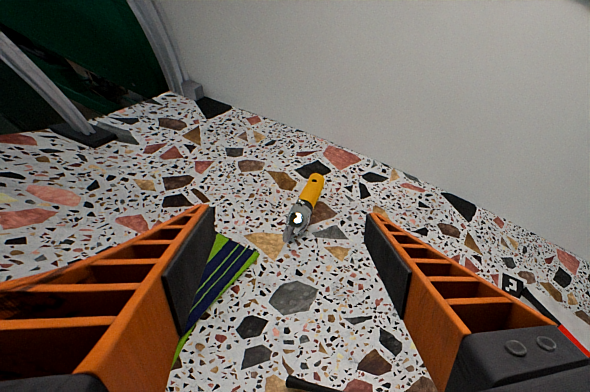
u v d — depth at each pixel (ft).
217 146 2.111
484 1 1.694
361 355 1.877
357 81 2.221
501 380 0.167
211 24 1.851
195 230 0.224
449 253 2.646
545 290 2.982
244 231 1.900
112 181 1.604
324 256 2.092
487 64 2.050
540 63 1.996
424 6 1.747
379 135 2.623
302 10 1.775
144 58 2.525
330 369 1.751
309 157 2.487
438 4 1.731
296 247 2.025
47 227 1.345
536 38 1.854
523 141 2.541
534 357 0.189
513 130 2.470
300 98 2.346
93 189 1.531
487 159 2.729
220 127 2.213
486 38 1.896
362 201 2.502
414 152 2.742
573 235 3.338
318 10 1.776
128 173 1.676
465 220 2.968
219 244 1.754
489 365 0.173
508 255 2.992
